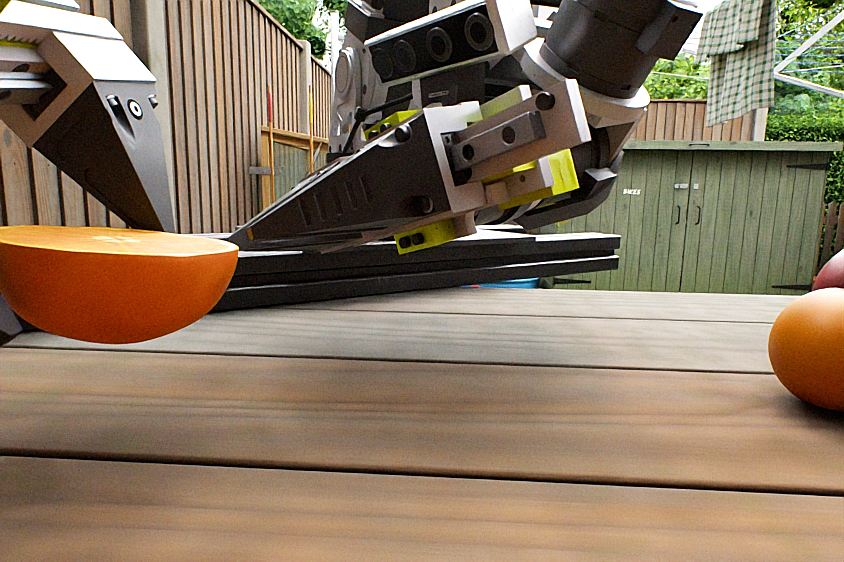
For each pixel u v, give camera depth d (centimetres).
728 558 13.1
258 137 265.4
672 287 436.4
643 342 31.8
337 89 50.2
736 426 20.5
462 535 13.8
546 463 17.5
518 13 22.6
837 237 509.1
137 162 20.4
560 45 26.2
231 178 234.7
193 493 15.5
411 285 46.2
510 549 13.3
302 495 15.4
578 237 57.2
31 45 18.7
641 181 424.9
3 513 14.4
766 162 416.9
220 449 18.1
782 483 16.5
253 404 21.9
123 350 29.1
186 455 17.7
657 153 420.7
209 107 211.8
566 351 29.8
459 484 16.2
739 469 17.3
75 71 19.1
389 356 28.4
